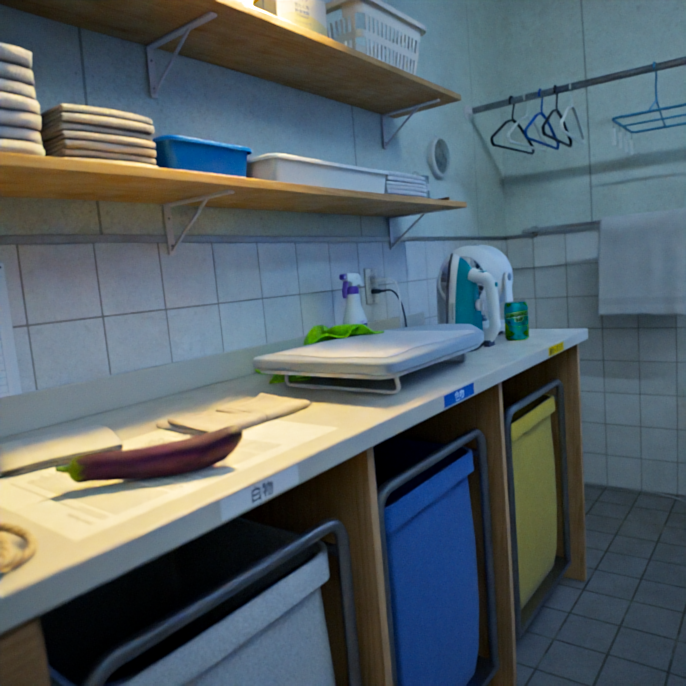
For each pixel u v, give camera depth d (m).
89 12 1.067
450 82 2.382
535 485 1.687
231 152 1.171
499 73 2.775
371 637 0.980
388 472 1.511
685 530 2.229
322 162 1.341
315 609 0.906
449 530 1.264
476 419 1.403
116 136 0.956
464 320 1.616
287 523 1.065
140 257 1.244
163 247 1.289
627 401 2.636
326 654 0.928
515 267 2.858
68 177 0.907
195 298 1.358
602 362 2.678
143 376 1.229
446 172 2.311
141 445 0.889
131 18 1.110
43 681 0.499
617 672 1.498
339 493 0.978
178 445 0.724
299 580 0.858
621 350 2.621
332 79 1.579
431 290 2.269
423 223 2.215
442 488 1.215
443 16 2.334
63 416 1.093
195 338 1.358
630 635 1.642
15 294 1.040
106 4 1.043
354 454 0.853
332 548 0.939
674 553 2.067
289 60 1.414
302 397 1.140
